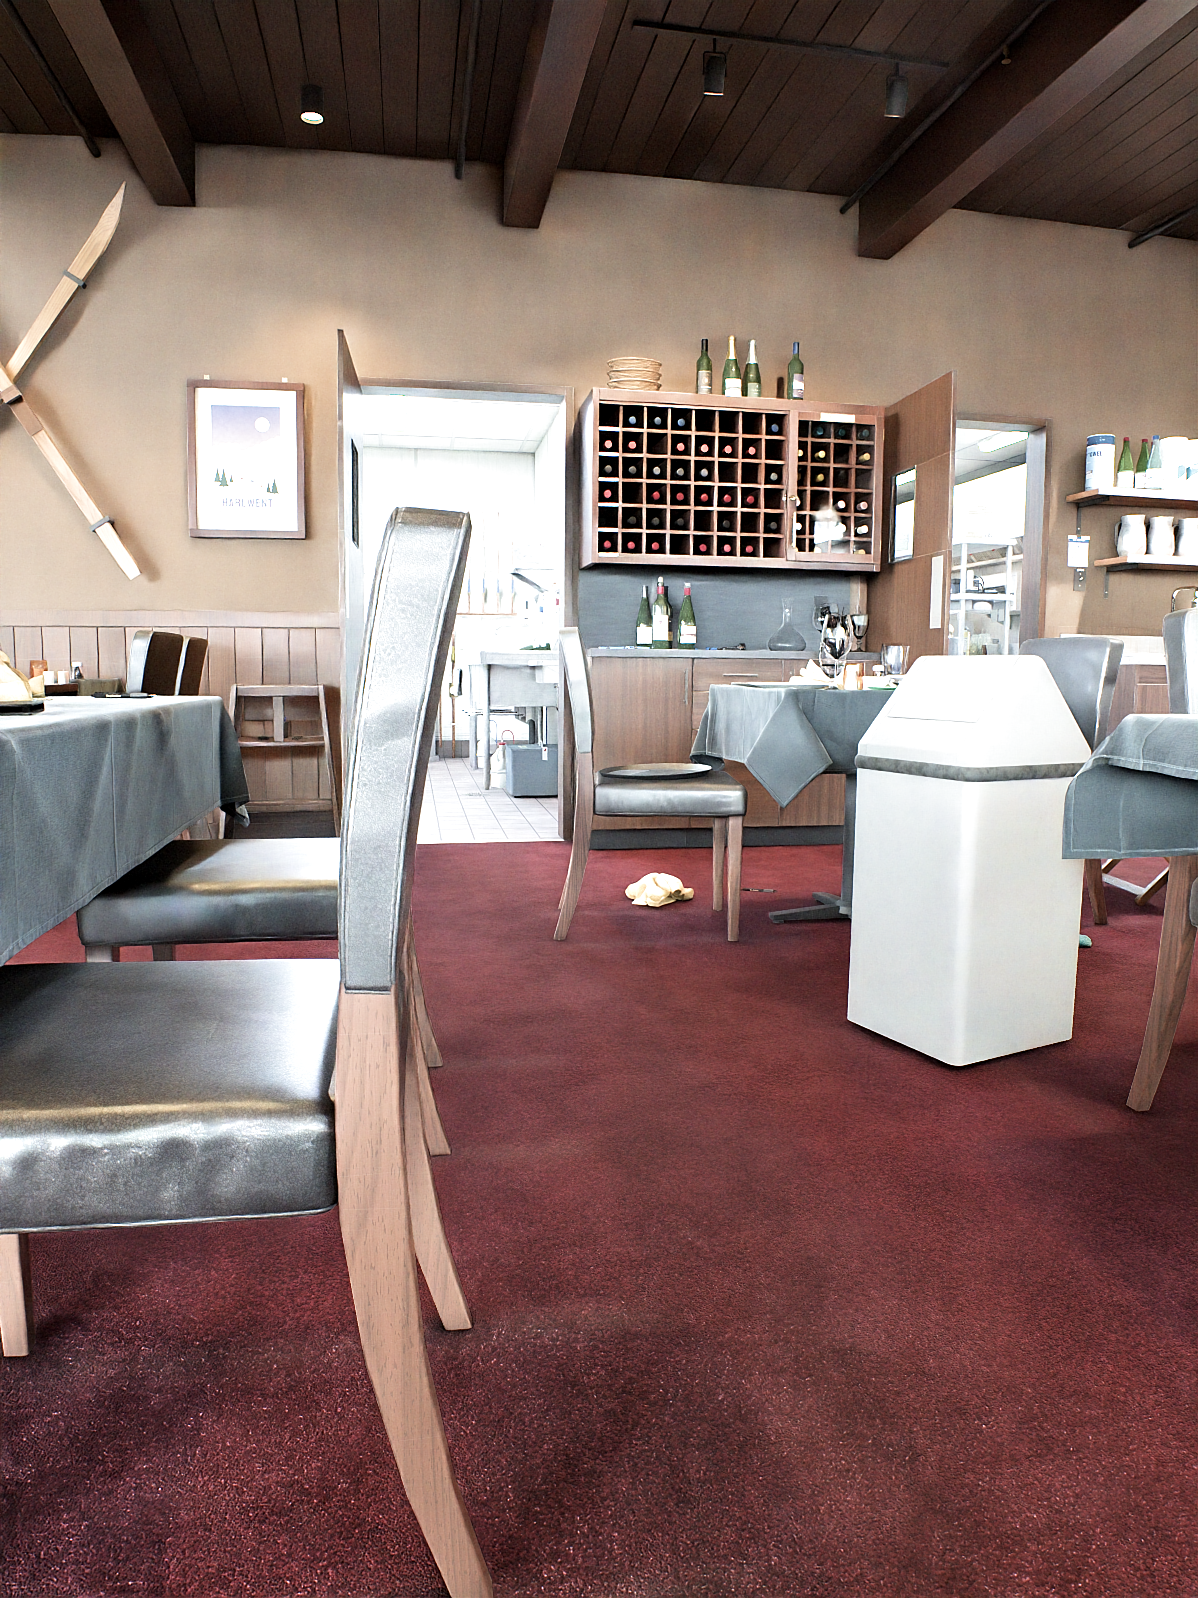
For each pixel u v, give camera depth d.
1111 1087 2.042
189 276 4.447
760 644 5.071
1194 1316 1.291
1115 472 5.313
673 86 3.970
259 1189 0.799
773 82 3.923
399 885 0.787
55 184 4.306
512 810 6.058
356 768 0.771
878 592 5.026
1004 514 9.164
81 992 1.049
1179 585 5.452
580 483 4.813
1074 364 5.206
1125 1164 1.714
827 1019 2.457
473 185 4.608
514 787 6.629
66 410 4.423
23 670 4.515
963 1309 1.320
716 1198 1.613
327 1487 1.014
